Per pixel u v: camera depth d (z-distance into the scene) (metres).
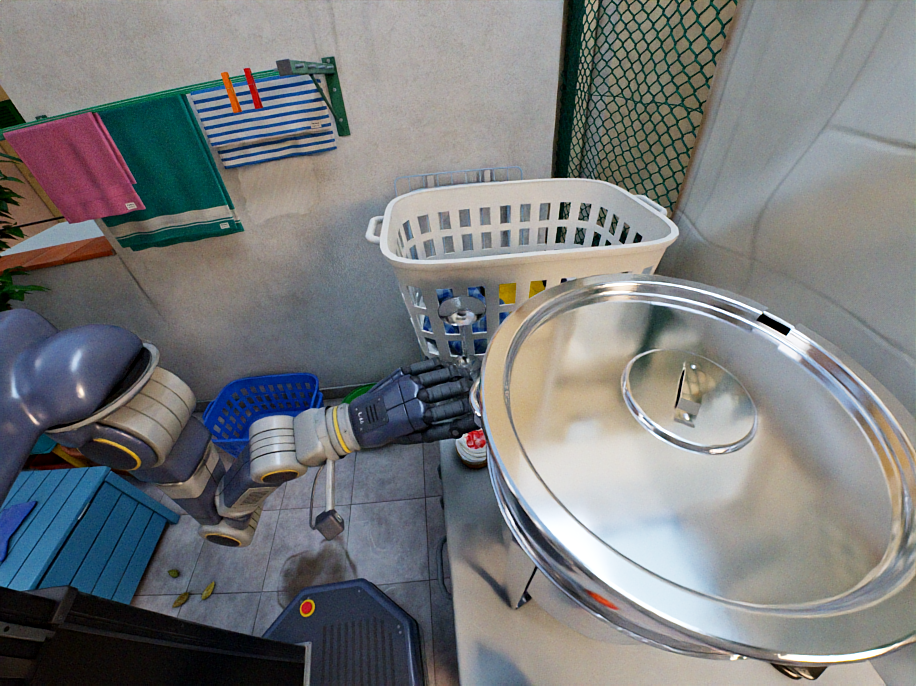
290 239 1.272
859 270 0.361
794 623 0.103
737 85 0.486
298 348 1.639
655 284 0.279
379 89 0.980
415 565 1.223
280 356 1.660
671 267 0.701
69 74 0.823
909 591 0.104
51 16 0.733
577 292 0.278
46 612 0.305
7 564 0.829
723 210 0.541
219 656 0.533
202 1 0.775
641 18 1.607
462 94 1.014
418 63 0.945
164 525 1.298
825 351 0.204
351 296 1.478
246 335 1.551
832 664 0.095
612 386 0.212
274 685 0.660
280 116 0.909
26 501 0.986
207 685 0.488
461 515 0.483
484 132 1.098
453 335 0.650
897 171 0.287
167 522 1.341
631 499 0.157
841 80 0.350
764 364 0.214
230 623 1.078
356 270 1.397
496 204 0.841
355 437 0.375
